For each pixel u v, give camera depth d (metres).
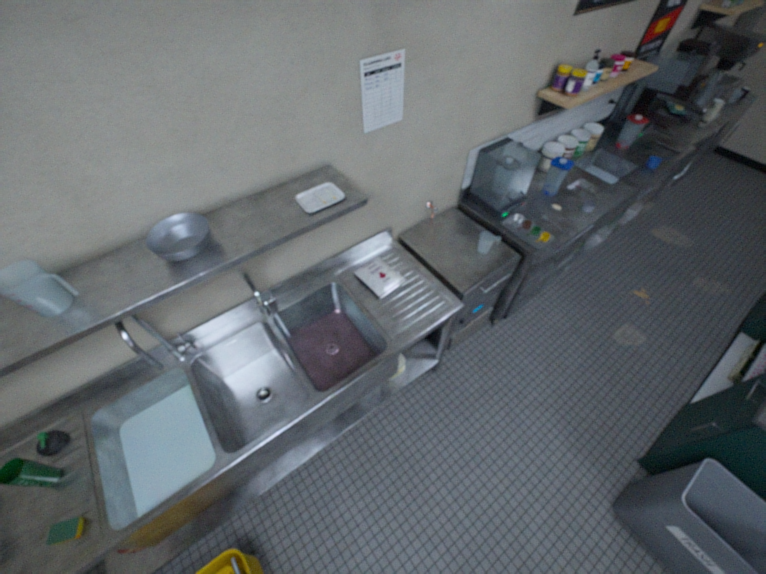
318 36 1.039
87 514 1.144
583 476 1.982
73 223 0.963
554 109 2.022
